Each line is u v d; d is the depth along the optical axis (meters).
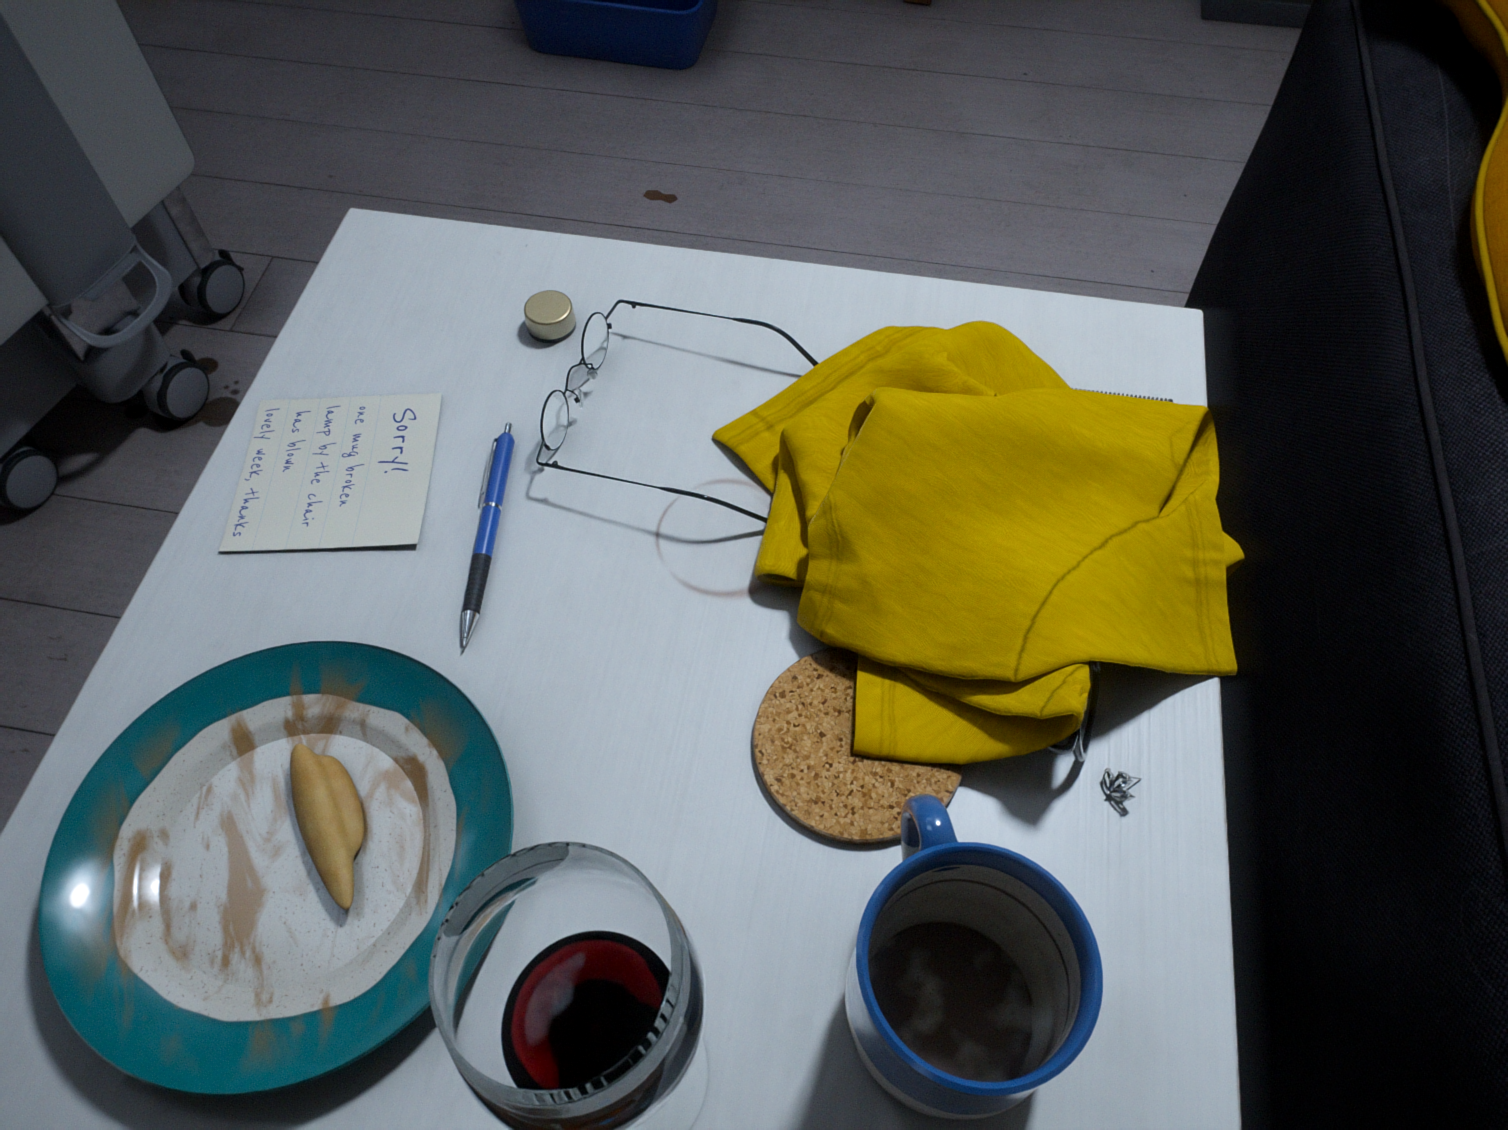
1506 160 0.631
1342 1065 0.586
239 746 0.526
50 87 1.051
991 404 0.561
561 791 0.523
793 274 0.706
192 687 0.531
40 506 1.332
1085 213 1.592
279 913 0.486
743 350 0.672
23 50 1.011
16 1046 0.465
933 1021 0.461
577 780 0.526
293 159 1.671
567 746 0.535
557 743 0.536
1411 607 0.588
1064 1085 0.454
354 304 0.695
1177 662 0.538
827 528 0.545
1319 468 0.737
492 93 1.753
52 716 1.184
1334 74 0.825
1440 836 0.529
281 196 1.627
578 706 0.546
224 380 1.436
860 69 1.778
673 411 0.647
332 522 0.605
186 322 1.492
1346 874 0.615
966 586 0.536
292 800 0.514
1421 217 0.690
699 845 0.509
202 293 1.442
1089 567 0.534
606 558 0.593
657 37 1.732
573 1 1.702
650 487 0.617
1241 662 0.828
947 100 1.734
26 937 0.489
